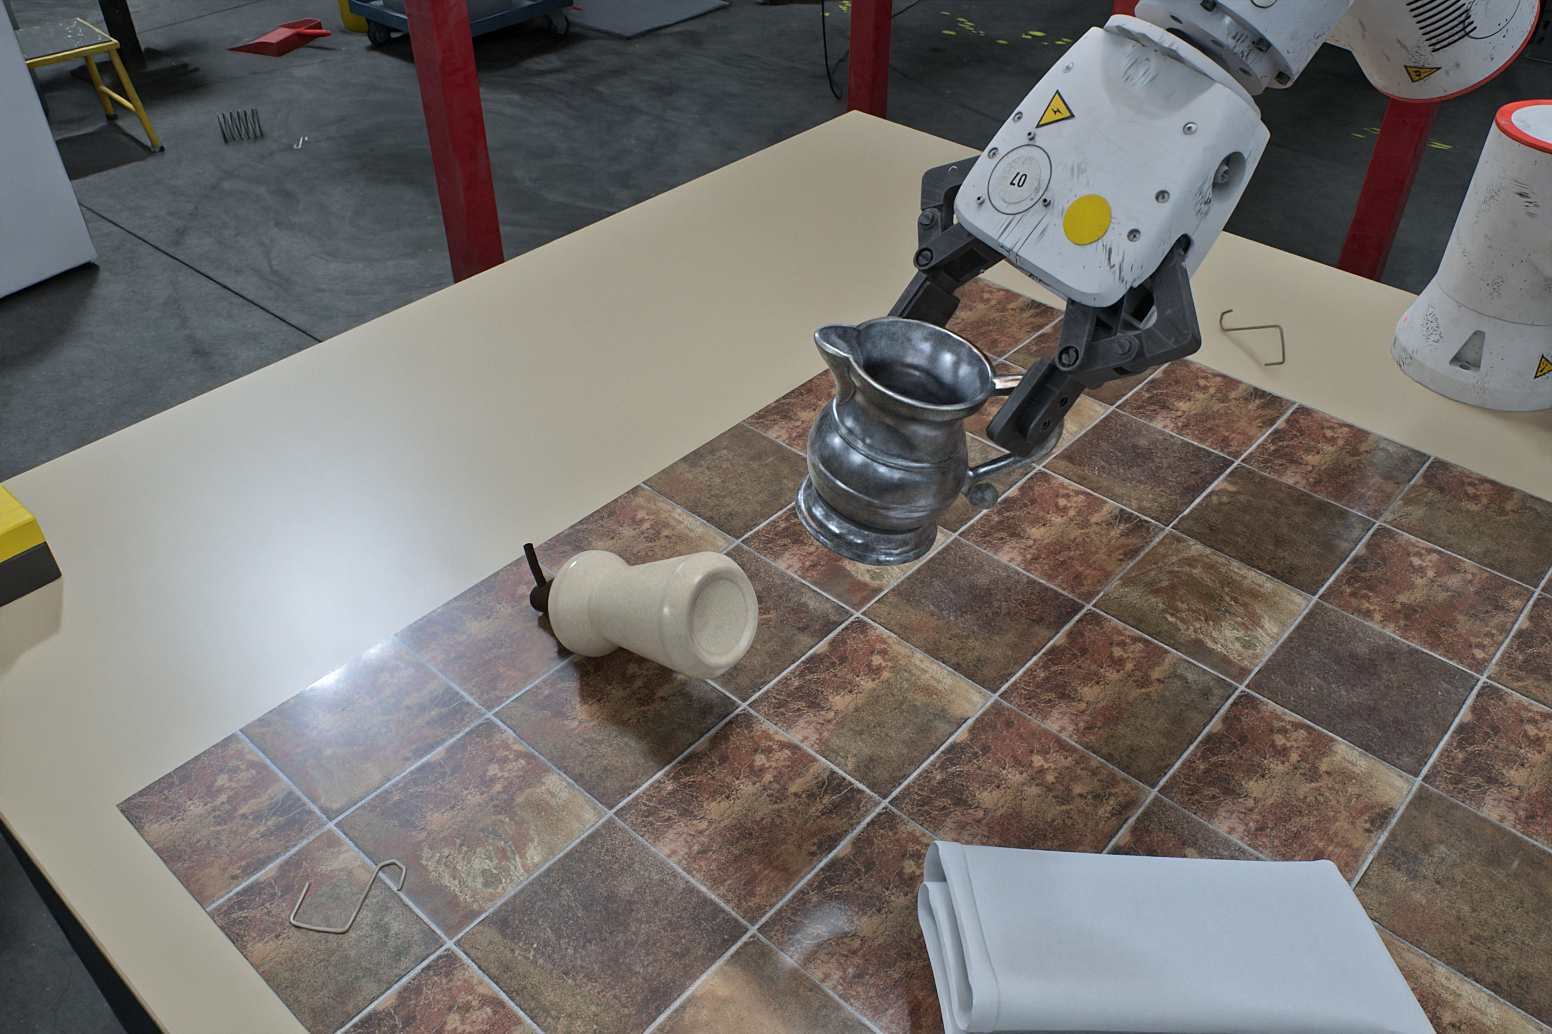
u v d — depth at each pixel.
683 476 0.955
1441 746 0.749
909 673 0.794
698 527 0.907
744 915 0.657
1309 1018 0.565
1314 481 0.953
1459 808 0.713
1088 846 0.692
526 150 3.472
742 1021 0.611
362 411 1.023
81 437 2.396
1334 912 0.629
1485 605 0.846
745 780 0.727
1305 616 0.837
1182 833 0.699
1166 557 0.883
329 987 0.624
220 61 4.020
